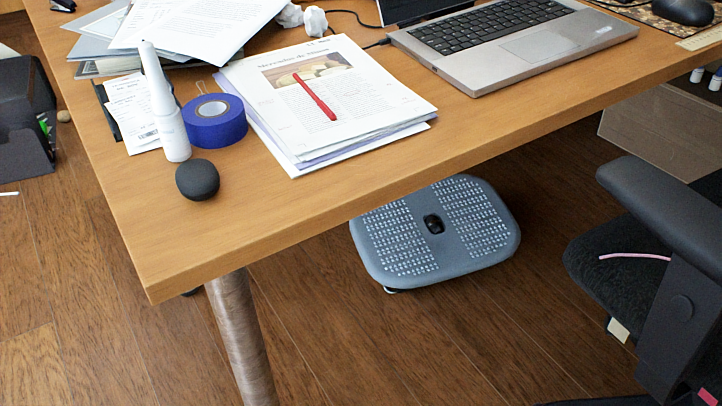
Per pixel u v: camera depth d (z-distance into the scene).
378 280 1.510
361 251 1.556
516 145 0.819
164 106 0.717
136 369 1.394
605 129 2.011
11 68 2.155
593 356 1.376
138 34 0.973
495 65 0.905
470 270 1.530
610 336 1.416
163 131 0.737
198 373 1.379
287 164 0.751
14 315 1.532
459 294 1.531
